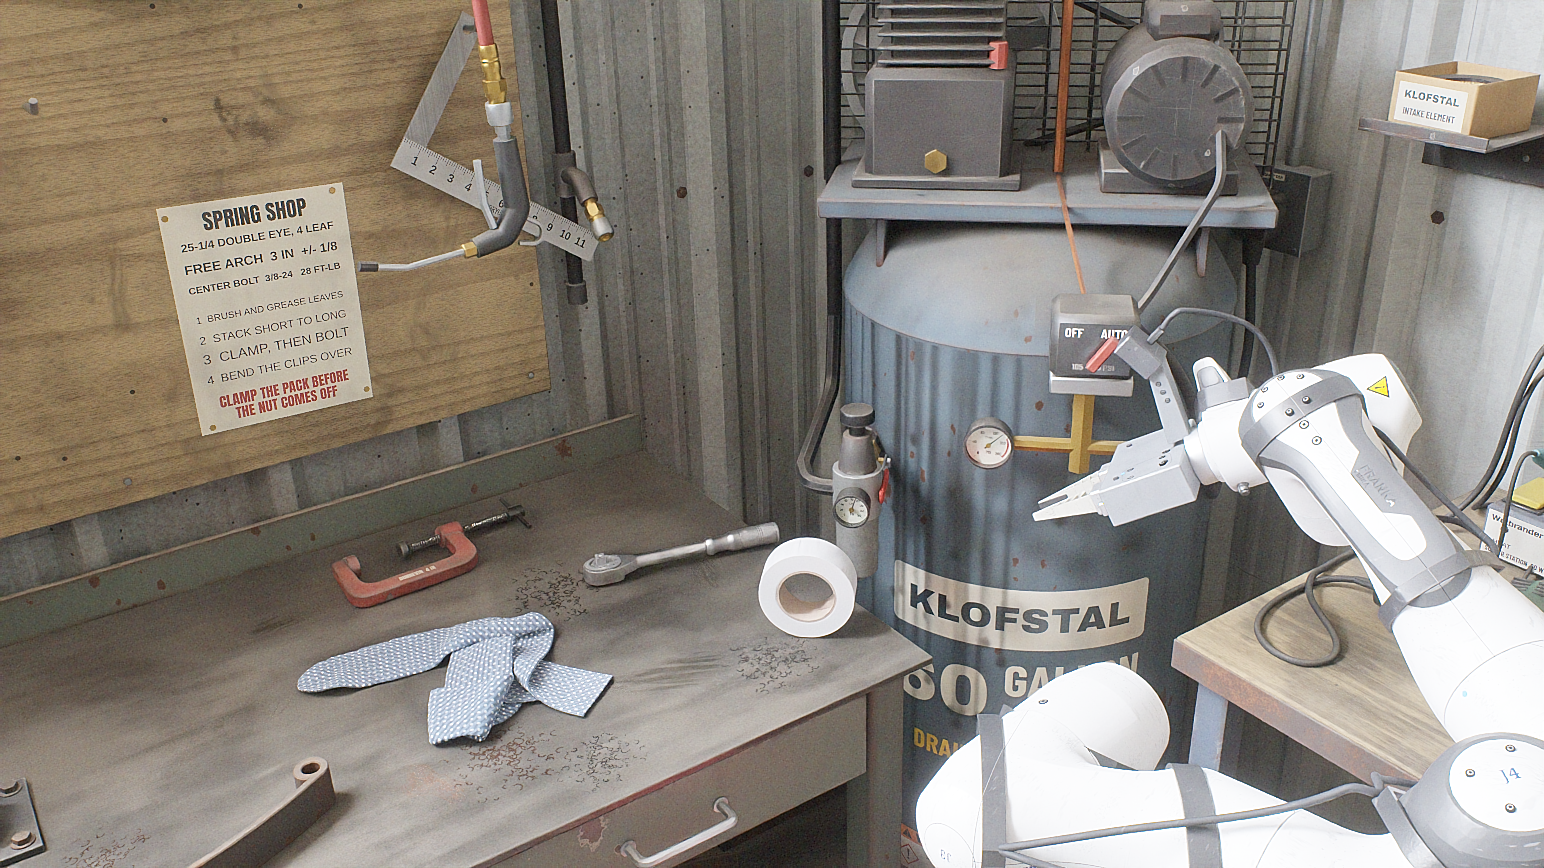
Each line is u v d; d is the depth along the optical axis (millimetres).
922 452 1696
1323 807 2203
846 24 1997
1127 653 1778
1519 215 1684
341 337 1686
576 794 1327
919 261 1654
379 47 1592
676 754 1378
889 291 1677
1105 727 1061
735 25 1923
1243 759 2326
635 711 1445
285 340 1647
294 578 1714
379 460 1839
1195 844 930
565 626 1597
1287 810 916
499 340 1813
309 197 1604
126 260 1514
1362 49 1799
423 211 1691
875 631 1569
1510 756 850
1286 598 1532
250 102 1531
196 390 1607
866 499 1584
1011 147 1714
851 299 1754
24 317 1476
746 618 1602
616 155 1883
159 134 1489
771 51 1972
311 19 1538
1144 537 1707
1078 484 1412
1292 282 1984
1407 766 1272
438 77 1618
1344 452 1089
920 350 1641
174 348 1576
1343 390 1123
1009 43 1811
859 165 1734
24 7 1378
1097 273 1584
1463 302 1776
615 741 1400
